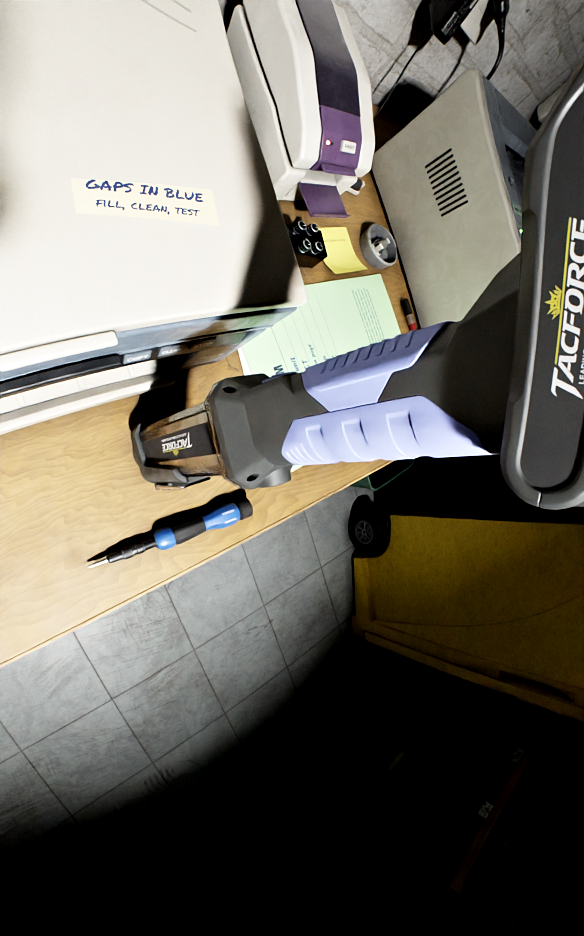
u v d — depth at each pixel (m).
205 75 0.189
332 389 0.130
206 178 0.194
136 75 0.165
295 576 1.390
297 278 0.236
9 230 0.139
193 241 0.192
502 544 1.029
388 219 0.537
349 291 0.486
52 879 0.864
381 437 0.121
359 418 0.125
